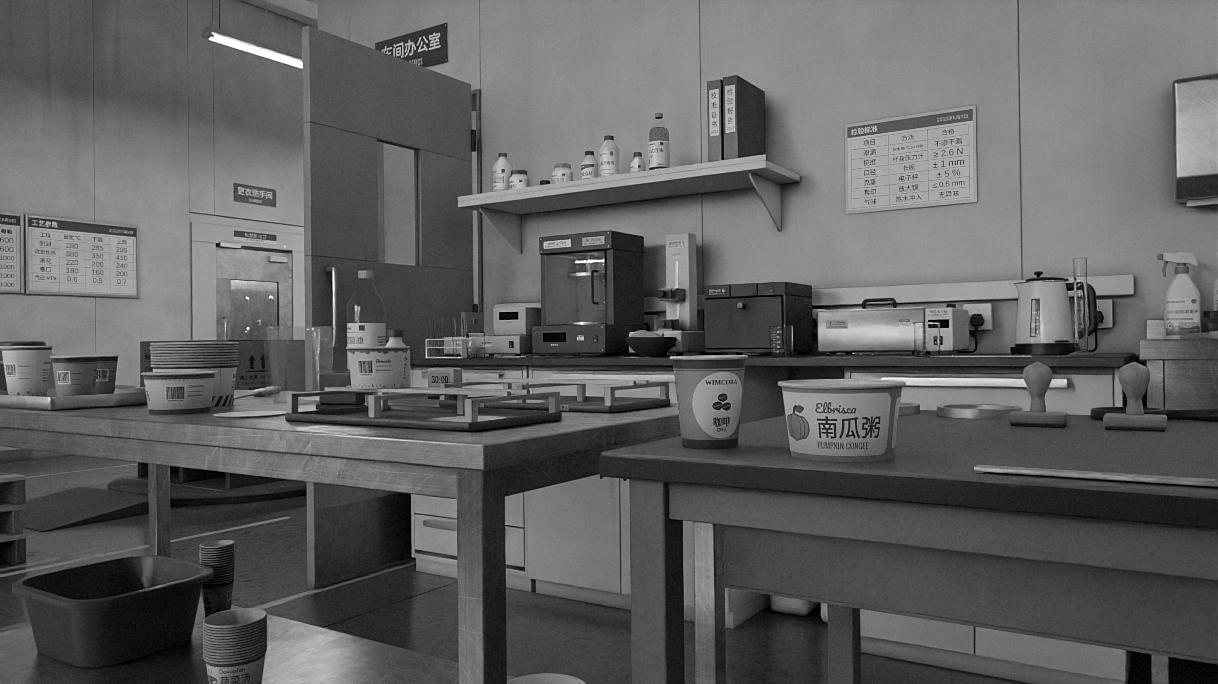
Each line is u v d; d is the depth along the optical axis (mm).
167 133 8274
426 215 3734
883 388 752
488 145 4010
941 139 2917
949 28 2909
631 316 3327
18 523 3711
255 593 3207
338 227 3338
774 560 909
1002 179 2821
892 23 3011
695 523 1454
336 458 1099
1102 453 789
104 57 7794
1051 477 656
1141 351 2079
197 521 4564
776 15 3243
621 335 3265
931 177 2935
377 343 1863
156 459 1322
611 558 2941
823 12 3145
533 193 3460
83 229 7616
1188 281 2450
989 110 2842
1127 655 2177
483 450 930
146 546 3994
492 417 1207
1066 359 2124
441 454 962
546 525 3091
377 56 3515
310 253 3233
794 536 897
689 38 3442
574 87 3745
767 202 3125
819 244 3154
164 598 1871
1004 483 650
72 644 1787
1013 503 646
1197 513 584
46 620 1836
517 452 977
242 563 3658
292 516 4668
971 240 2873
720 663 1447
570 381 1440
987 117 2845
